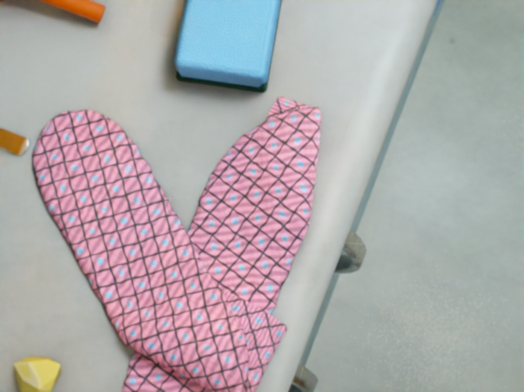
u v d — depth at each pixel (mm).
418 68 1624
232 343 777
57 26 856
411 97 1761
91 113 835
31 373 785
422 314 1687
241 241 810
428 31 1504
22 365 789
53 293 812
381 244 1712
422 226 1716
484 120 1749
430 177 1732
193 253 805
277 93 839
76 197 821
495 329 1678
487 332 1678
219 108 838
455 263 1702
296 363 807
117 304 804
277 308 804
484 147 1739
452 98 1758
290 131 815
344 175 824
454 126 1748
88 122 834
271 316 796
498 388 1659
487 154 1737
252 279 804
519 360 1667
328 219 817
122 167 825
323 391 1667
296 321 804
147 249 811
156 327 787
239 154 823
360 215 1520
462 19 1786
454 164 1735
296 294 806
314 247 813
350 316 1690
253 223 809
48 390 784
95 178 824
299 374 894
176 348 779
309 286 809
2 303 811
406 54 847
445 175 1732
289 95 838
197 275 799
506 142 1740
